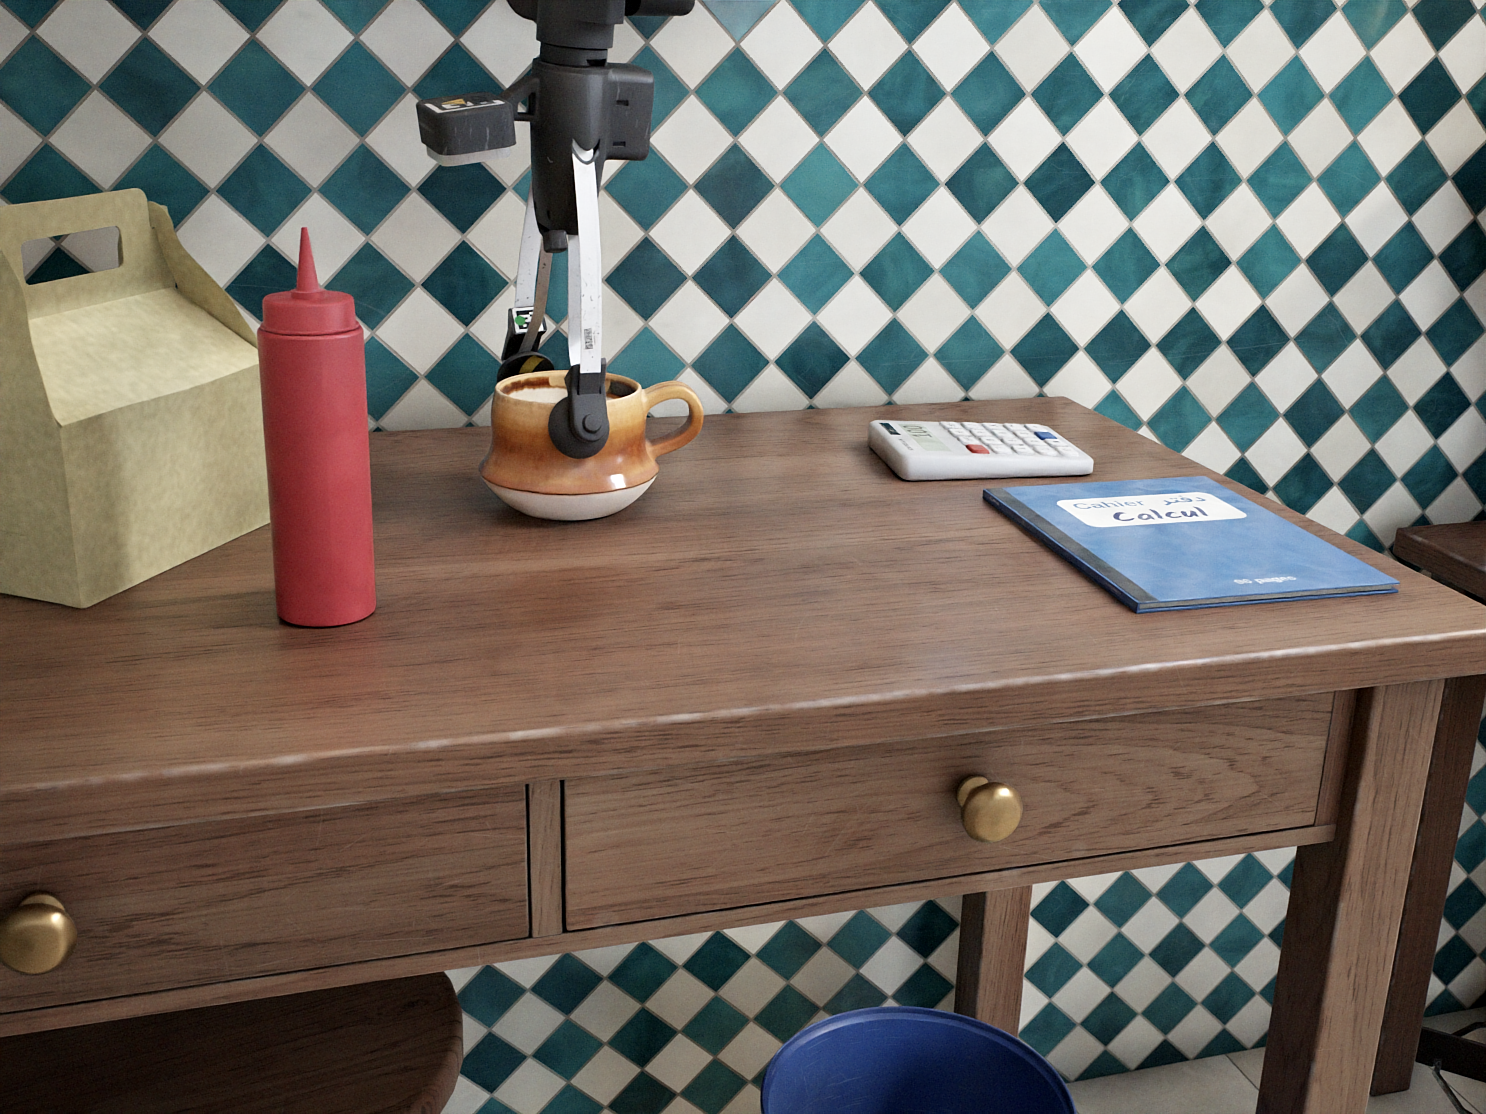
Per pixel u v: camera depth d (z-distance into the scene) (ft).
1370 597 3.071
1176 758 2.971
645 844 2.697
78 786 2.253
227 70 3.692
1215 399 4.766
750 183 4.138
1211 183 4.527
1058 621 2.913
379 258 3.928
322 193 3.840
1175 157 4.468
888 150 4.218
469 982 4.670
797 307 4.286
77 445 2.780
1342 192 4.661
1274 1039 3.409
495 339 4.076
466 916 2.642
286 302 2.638
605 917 2.721
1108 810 2.964
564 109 3.080
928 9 4.126
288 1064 3.166
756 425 4.169
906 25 4.123
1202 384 4.735
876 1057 4.404
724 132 4.075
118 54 3.616
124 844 2.430
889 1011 4.385
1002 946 4.854
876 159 4.216
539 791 2.614
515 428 3.304
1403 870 3.180
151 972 2.511
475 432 4.036
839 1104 4.404
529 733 2.433
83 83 3.615
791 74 4.077
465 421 4.123
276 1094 3.080
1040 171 4.363
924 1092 4.432
